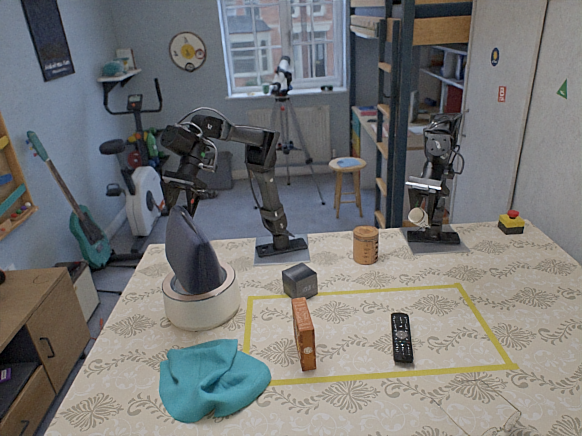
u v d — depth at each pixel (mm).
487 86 2078
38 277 2088
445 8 2267
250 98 4355
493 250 1512
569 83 1510
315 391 1002
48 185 2779
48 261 2723
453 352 1087
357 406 957
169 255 1179
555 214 1644
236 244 1659
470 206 2377
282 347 1139
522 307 1227
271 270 1479
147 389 1035
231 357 1085
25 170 2547
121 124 4060
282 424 927
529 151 1796
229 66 4389
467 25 2250
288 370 1065
